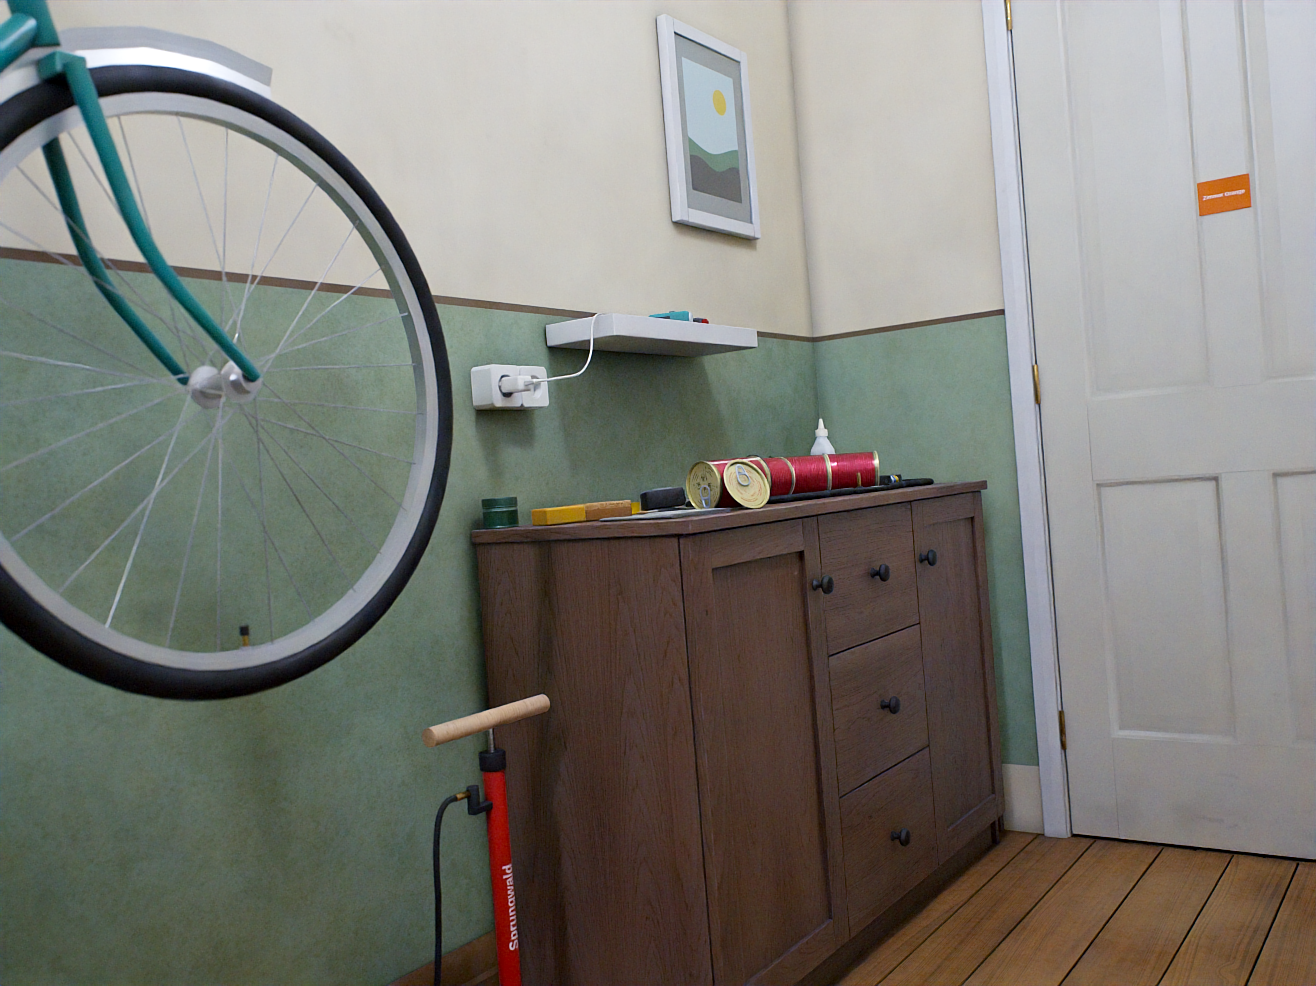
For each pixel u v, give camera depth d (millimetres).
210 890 1560
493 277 2076
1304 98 2388
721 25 2763
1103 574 2668
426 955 1859
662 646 1768
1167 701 2603
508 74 2140
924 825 2355
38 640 1118
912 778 2321
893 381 2929
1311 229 2394
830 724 2056
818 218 3023
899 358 2916
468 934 1935
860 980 2067
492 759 1702
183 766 1539
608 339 2140
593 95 2344
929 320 2866
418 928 1849
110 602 1471
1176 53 2526
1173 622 2587
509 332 2101
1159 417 2577
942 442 2864
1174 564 2579
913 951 2179
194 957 1536
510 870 1715
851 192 2966
